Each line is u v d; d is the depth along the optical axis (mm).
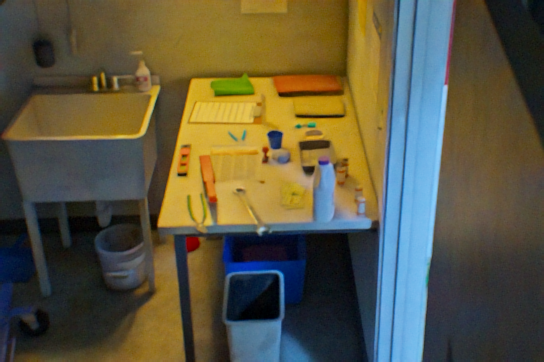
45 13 3397
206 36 3494
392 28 2127
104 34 3460
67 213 3914
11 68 3513
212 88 3430
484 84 800
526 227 568
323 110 3202
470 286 840
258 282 3117
